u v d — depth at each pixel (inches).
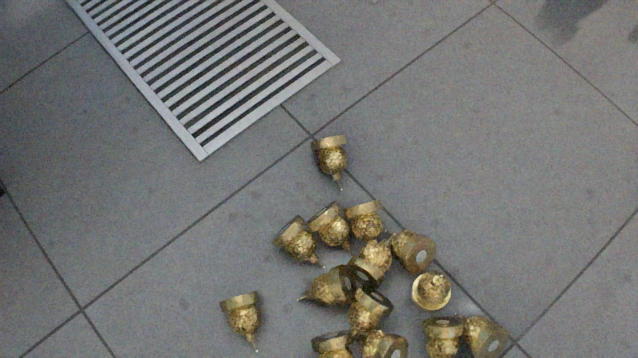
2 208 26.00
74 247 25.24
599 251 25.15
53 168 26.88
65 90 28.74
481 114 28.09
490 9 30.89
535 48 29.82
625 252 25.12
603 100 28.51
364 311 22.91
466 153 27.20
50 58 29.62
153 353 23.35
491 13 30.77
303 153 27.19
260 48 29.68
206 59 29.41
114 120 27.96
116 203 26.14
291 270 24.88
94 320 23.88
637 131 27.76
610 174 26.76
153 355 23.31
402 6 30.89
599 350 23.29
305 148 27.30
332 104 28.29
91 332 23.66
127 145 27.38
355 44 29.80
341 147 26.25
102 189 26.43
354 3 30.96
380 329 23.83
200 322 23.92
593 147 27.36
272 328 23.84
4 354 23.14
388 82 28.83
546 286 24.52
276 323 23.93
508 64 29.35
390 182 26.58
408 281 24.67
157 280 24.66
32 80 29.04
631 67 29.42
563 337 23.57
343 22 30.41
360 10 30.76
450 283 24.62
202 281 24.66
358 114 28.06
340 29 30.21
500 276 24.73
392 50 29.65
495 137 27.56
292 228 23.94
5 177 26.68
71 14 30.88
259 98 28.28
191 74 28.89
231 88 28.53
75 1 31.09
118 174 26.75
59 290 24.40
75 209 26.00
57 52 29.78
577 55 29.68
